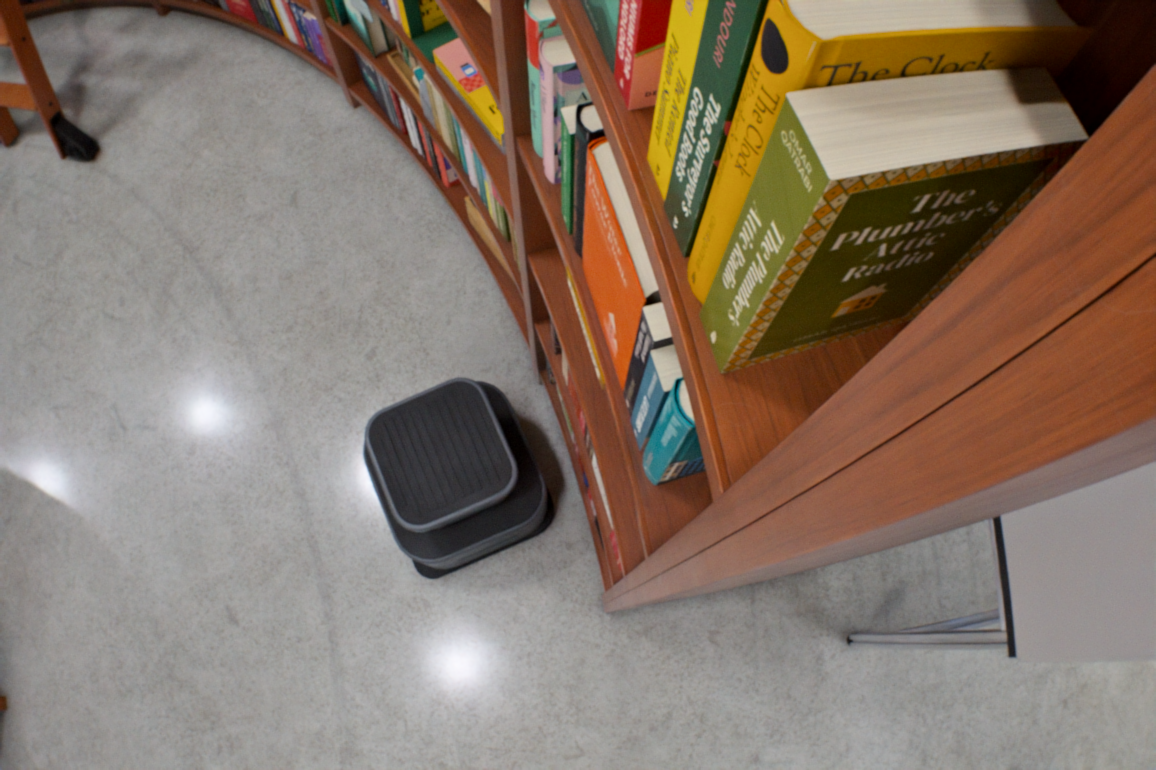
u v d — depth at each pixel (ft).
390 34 5.436
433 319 6.309
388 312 6.320
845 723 5.414
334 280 6.398
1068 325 0.352
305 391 6.103
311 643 5.511
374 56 5.535
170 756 5.153
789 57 0.774
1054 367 0.370
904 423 0.574
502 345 6.255
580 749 5.343
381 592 5.652
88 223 6.564
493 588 5.690
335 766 5.229
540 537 5.813
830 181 0.767
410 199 6.642
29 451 5.858
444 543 5.130
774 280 1.007
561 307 3.915
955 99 0.808
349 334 6.256
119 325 6.242
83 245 6.489
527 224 3.705
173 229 6.539
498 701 5.437
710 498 2.590
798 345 1.356
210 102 6.992
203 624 5.507
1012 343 0.409
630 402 2.576
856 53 0.754
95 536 5.667
